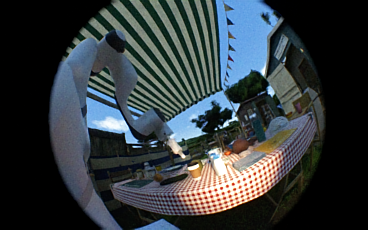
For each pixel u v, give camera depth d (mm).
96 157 756
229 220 372
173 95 2063
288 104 1504
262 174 225
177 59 1201
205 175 451
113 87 1083
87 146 82
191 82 1879
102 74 759
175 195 308
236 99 17311
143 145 2180
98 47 108
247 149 562
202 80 1962
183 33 805
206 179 386
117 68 231
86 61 64
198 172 428
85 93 95
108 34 100
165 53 1020
